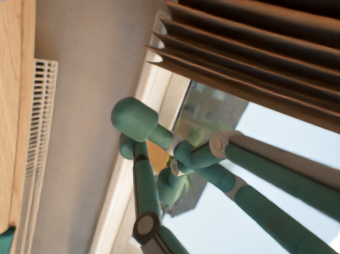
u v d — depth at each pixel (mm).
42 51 504
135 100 108
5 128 371
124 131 108
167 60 374
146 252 82
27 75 371
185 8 277
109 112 493
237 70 330
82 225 633
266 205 100
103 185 563
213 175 114
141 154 136
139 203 100
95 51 460
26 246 667
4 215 463
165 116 588
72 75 497
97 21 439
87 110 511
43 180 633
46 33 487
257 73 297
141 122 106
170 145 117
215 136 95
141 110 107
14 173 441
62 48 485
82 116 521
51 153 592
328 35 257
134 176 118
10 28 314
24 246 654
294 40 247
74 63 486
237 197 110
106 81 472
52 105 498
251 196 106
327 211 56
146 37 415
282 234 91
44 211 670
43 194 650
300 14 233
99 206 590
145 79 398
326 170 59
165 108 582
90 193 587
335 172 58
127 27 422
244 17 288
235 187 113
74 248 673
